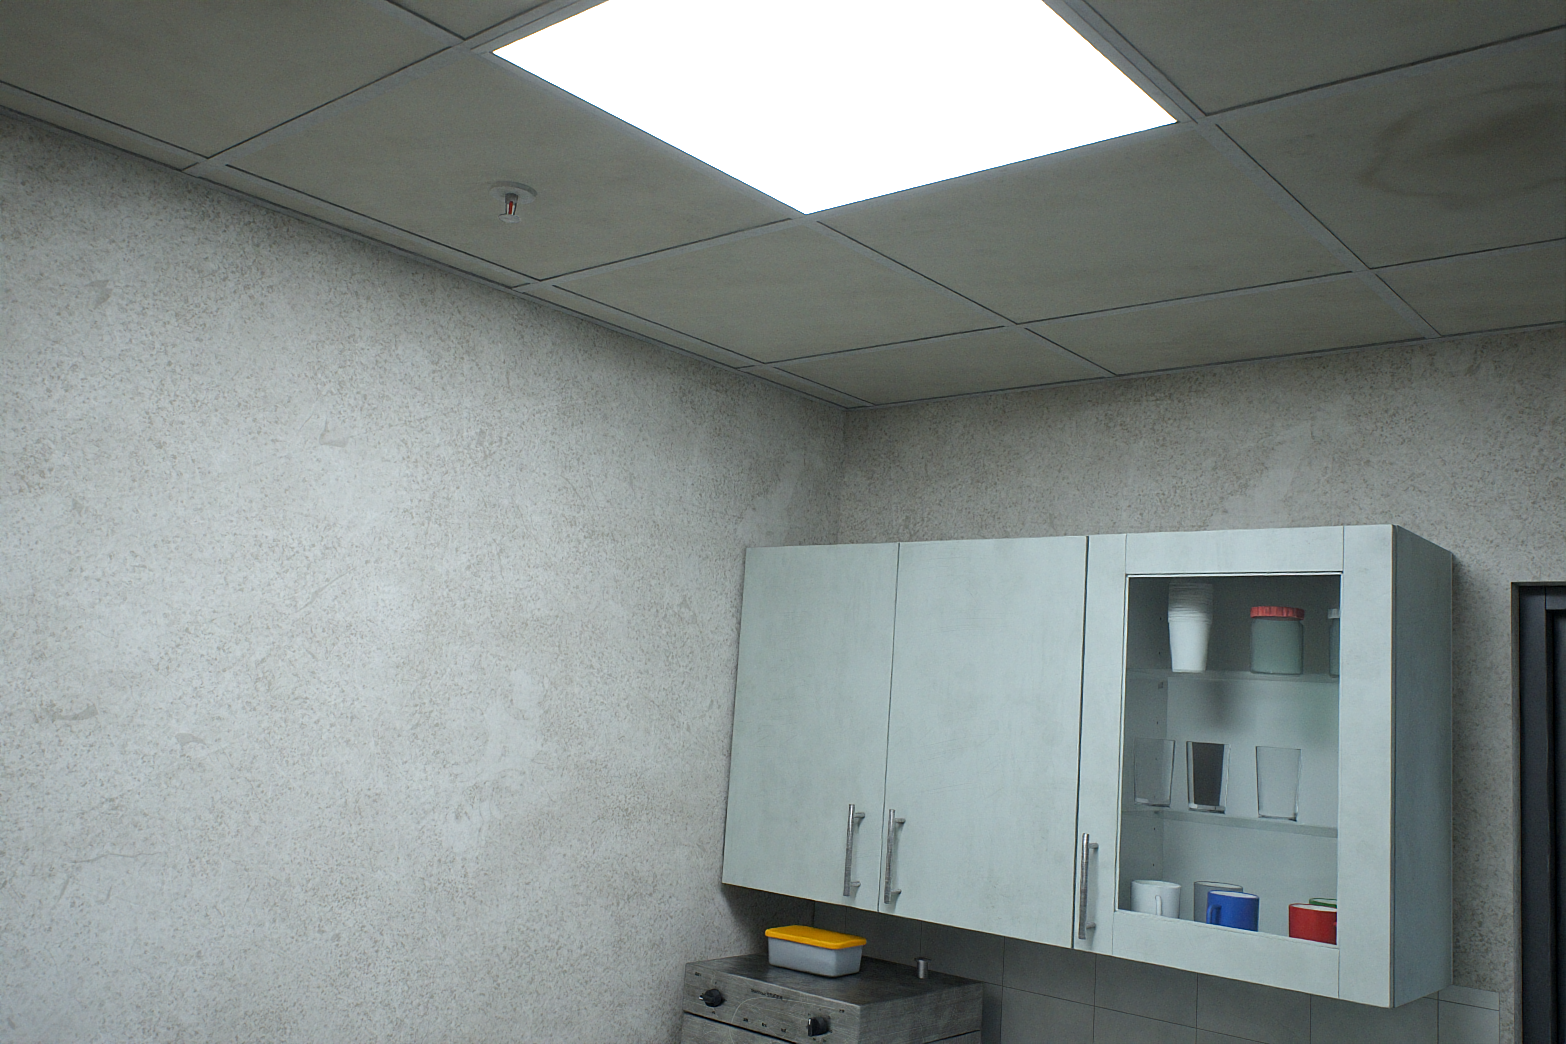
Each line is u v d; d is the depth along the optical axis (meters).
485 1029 2.290
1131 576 2.238
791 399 2.981
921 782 2.445
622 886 2.541
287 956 2.020
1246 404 2.495
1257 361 2.481
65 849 1.786
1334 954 1.936
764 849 2.664
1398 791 1.942
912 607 2.517
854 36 1.403
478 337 2.335
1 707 1.733
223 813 1.953
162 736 1.890
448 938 2.240
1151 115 1.533
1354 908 1.927
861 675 2.572
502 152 1.779
